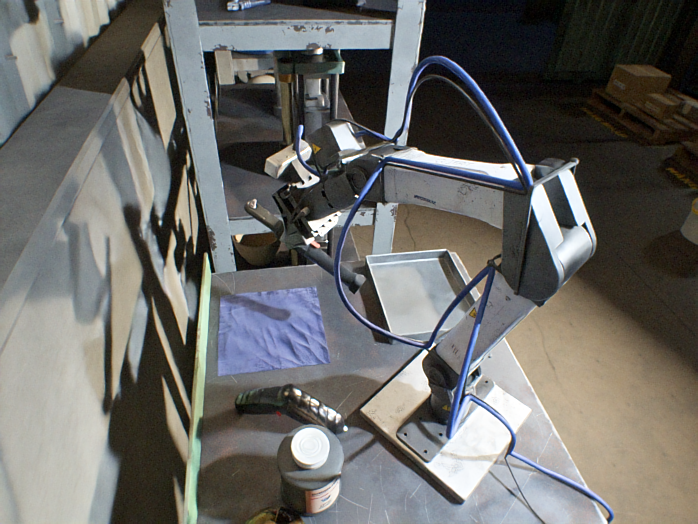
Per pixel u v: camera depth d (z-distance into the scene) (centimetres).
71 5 99.1
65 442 53.7
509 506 64.4
